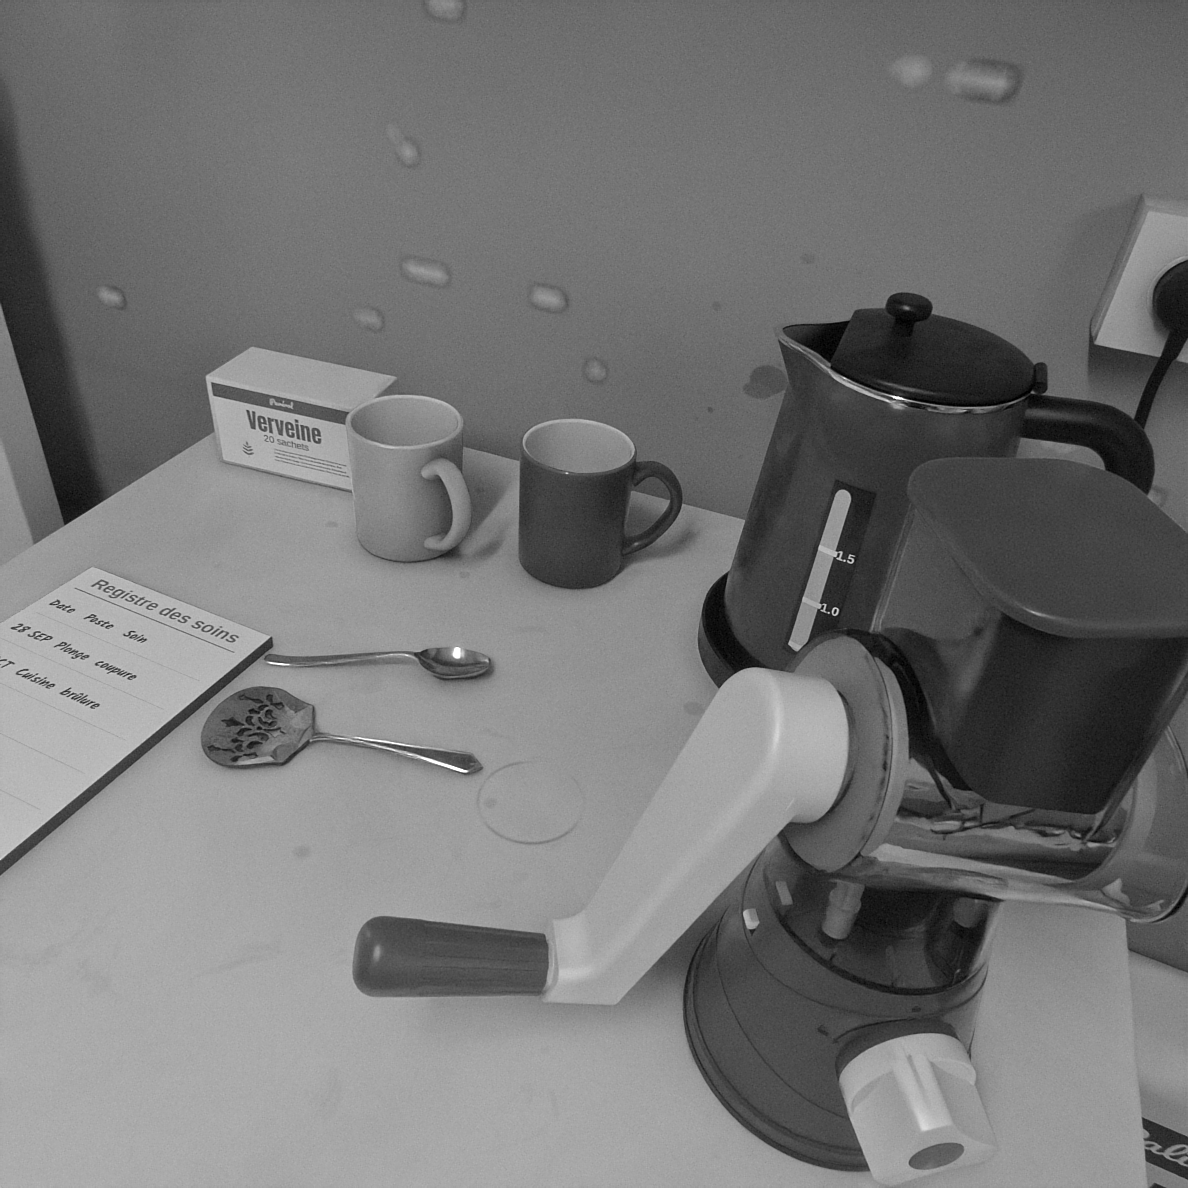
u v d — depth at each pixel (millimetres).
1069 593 259
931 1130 328
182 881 474
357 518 695
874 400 491
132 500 735
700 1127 401
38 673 568
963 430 488
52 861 477
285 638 623
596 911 376
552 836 514
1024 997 461
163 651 592
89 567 666
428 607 661
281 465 773
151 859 482
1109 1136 412
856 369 493
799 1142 389
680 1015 439
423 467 652
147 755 536
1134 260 569
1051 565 269
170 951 444
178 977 434
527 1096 405
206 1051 409
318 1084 402
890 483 504
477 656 613
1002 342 532
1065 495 302
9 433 901
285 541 709
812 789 304
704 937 467
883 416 491
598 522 657
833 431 511
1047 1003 460
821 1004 361
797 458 536
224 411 759
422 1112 396
